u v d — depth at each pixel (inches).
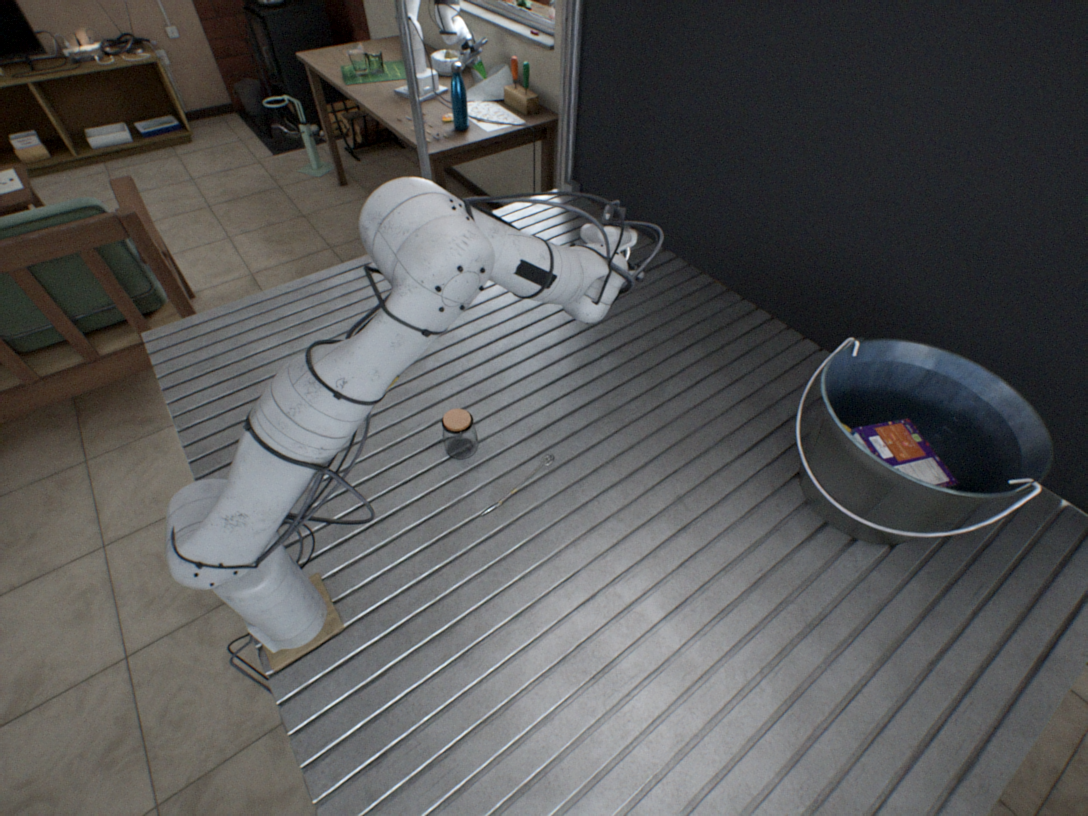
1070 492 38.78
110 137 148.05
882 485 31.58
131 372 84.00
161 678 62.40
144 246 73.95
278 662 31.13
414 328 18.16
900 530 34.39
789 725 29.59
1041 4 29.44
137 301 83.82
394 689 30.60
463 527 37.48
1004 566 35.90
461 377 47.11
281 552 27.31
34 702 60.62
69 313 77.22
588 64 58.18
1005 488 30.95
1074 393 35.99
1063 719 60.48
